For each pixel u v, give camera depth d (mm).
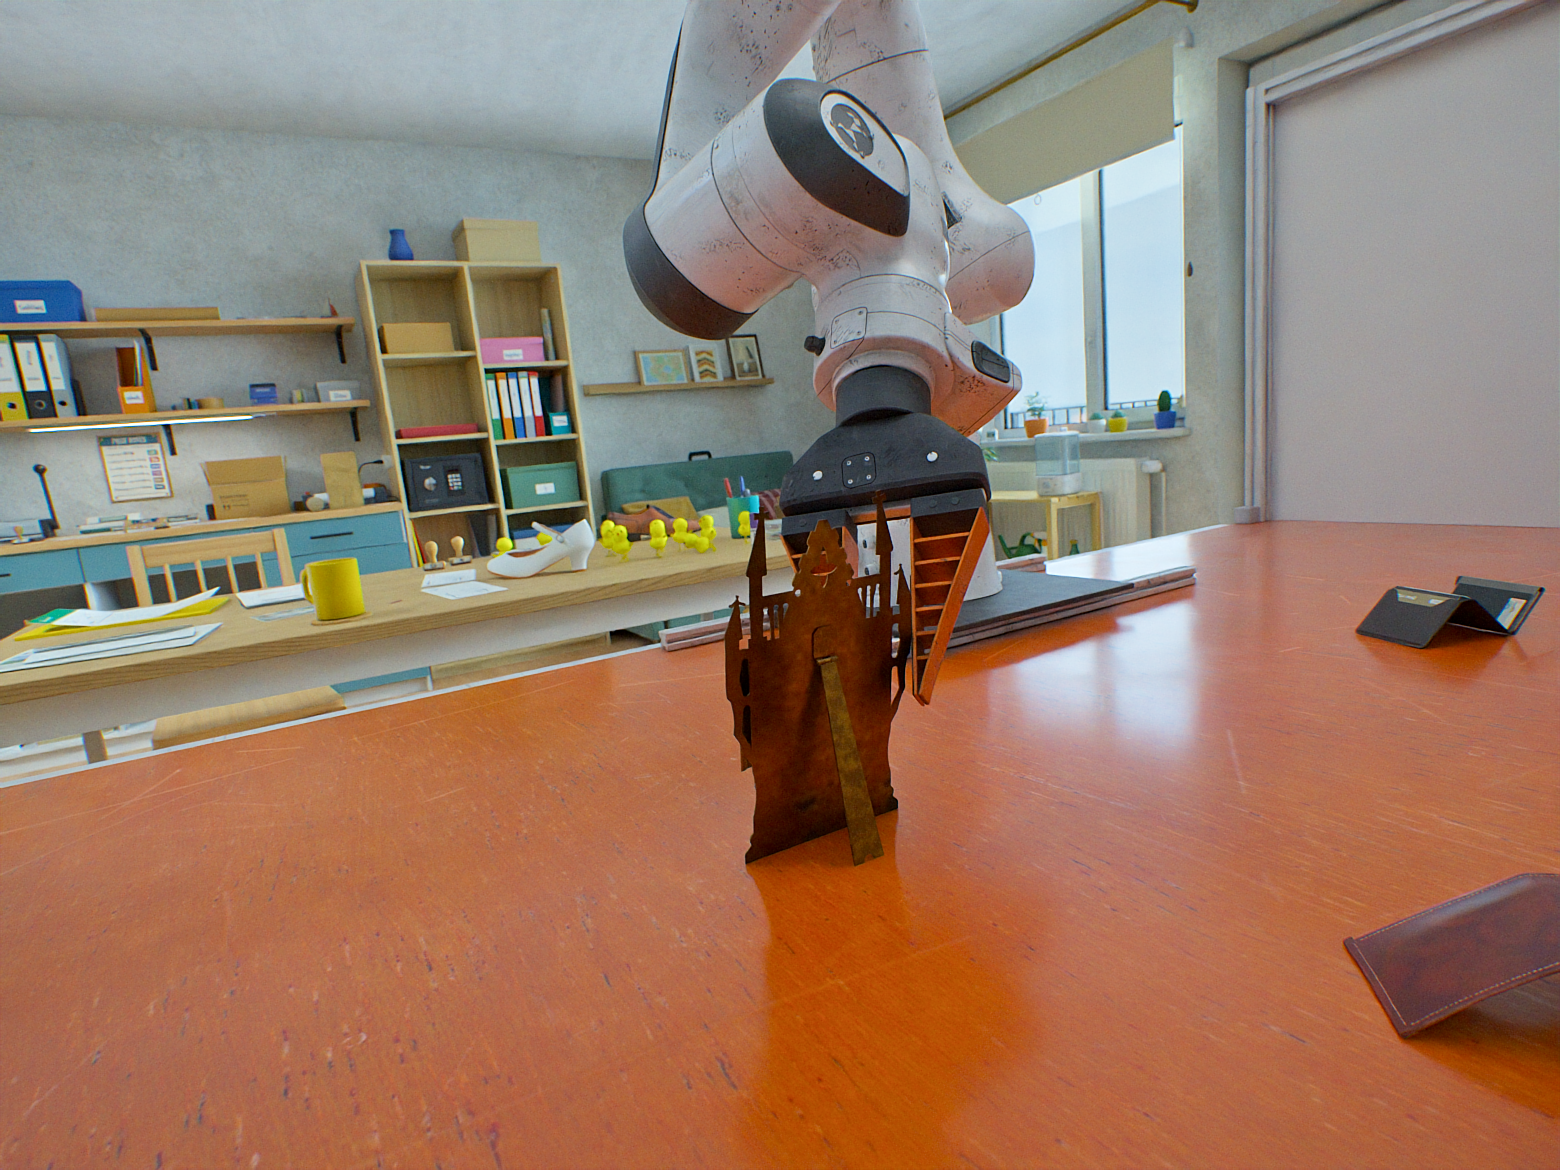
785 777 449
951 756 567
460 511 4252
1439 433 1257
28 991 395
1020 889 399
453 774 624
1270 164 1379
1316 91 1315
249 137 3977
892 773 548
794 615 426
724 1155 266
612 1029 329
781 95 488
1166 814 458
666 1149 270
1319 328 1369
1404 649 700
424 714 789
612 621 1699
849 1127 272
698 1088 294
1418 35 1172
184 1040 348
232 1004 369
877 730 474
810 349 537
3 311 3463
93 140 3713
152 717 1353
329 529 3769
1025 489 4334
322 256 4169
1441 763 487
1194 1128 259
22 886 507
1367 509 1356
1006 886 403
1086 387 4316
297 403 3996
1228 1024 300
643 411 5031
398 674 3973
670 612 1756
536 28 3292
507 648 1606
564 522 4765
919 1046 304
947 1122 270
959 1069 292
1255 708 600
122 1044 349
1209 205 3409
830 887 417
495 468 4288
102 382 3821
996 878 411
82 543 3351
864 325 519
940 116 846
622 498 4808
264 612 1695
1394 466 1313
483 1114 292
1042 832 452
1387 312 1286
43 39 3035
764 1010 332
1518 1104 256
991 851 437
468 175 4439
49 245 3683
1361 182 1285
